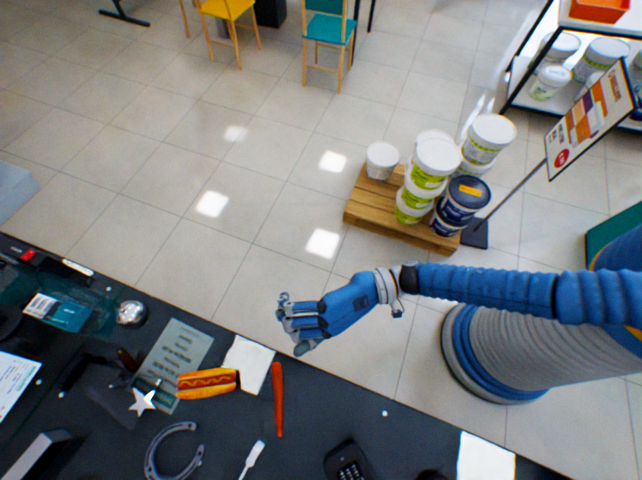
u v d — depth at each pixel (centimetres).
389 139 260.6
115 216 223.8
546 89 249.0
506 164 247.3
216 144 258.1
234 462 71.3
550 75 244.6
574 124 134.6
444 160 152.3
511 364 135.4
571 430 160.3
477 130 162.6
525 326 123.7
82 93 289.5
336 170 244.2
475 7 362.4
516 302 52.4
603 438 159.0
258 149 255.2
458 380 167.9
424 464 71.1
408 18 352.5
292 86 294.4
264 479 69.8
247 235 216.2
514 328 128.4
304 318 65.9
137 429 74.5
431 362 175.9
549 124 268.9
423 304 192.3
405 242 211.9
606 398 167.5
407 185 172.5
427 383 170.6
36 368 80.2
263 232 217.3
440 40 331.3
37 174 242.5
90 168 245.7
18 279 93.2
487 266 204.5
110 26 343.6
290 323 65.8
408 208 186.6
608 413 164.2
